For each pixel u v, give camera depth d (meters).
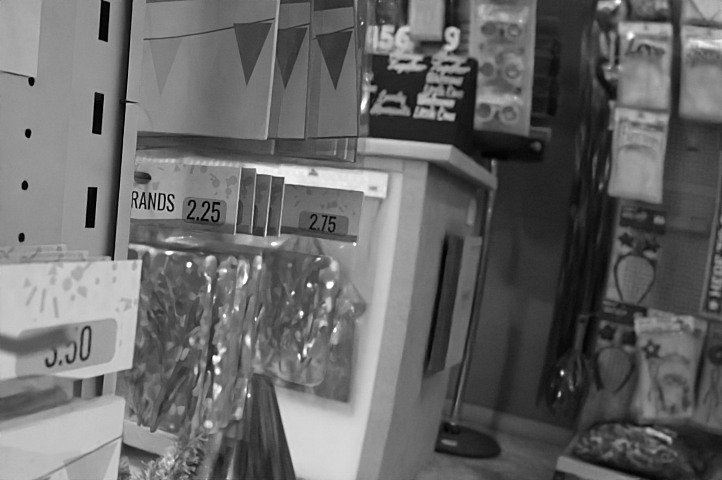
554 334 2.296
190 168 0.429
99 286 0.275
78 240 0.377
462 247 1.542
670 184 1.613
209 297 0.433
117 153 0.384
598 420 1.876
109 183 0.385
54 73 0.335
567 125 2.178
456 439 2.299
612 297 1.801
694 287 1.603
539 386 2.363
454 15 2.344
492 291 2.491
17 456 0.257
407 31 1.493
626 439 1.564
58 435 0.271
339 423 1.577
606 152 2.053
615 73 1.700
